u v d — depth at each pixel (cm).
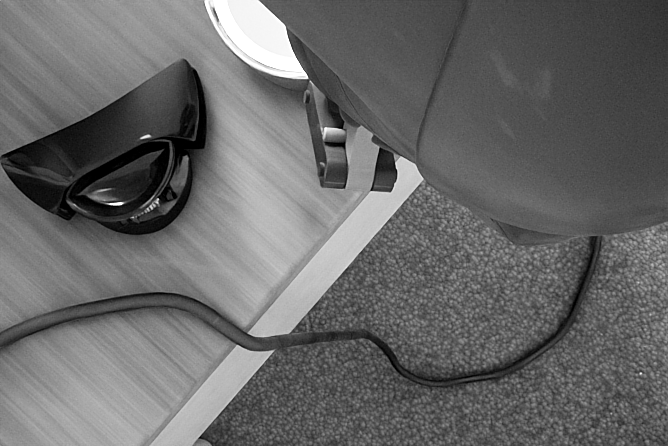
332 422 147.8
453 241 147.5
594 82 30.6
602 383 145.5
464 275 147.2
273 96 72.7
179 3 73.3
